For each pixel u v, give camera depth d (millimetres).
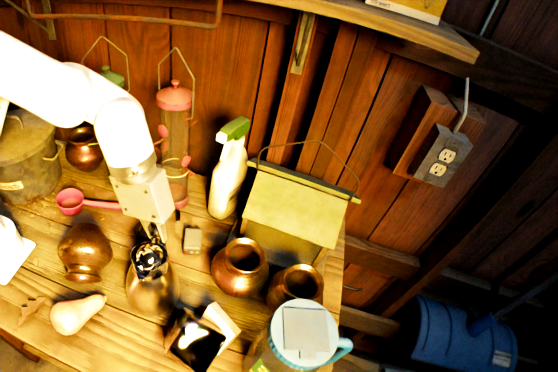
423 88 552
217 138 606
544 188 554
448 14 440
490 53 417
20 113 796
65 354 583
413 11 338
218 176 704
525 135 497
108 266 715
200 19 667
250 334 614
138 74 838
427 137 559
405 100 606
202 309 650
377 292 1121
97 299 629
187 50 739
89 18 473
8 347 1362
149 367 572
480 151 591
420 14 337
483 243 757
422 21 339
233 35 669
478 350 791
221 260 624
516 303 658
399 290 979
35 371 1299
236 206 810
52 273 700
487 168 610
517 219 649
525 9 357
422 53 486
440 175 562
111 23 744
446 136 502
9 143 710
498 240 723
